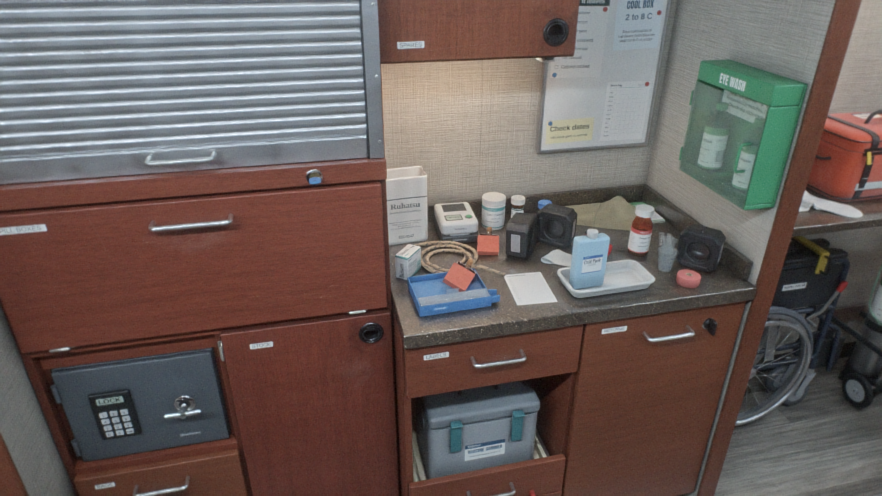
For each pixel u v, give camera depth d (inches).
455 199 77.25
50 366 57.64
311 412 65.05
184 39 47.14
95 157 49.25
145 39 46.50
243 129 51.30
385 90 68.89
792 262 83.89
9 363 53.45
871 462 88.98
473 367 60.33
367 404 66.39
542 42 57.63
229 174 51.47
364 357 63.44
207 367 61.05
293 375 62.33
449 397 68.58
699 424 72.85
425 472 72.50
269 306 58.06
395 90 69.16
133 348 58.85
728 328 66.53
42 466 57.42
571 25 57.56
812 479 86.16
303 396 63.84
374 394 65.99
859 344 100.40
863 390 97.07
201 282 55.29
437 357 58.65
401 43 54.57
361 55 50.86
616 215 78.40
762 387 103.17
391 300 62.73
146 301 54.85
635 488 75.54
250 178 52.05
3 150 47.63
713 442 74.18
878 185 76.08
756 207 59.73
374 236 57.36
